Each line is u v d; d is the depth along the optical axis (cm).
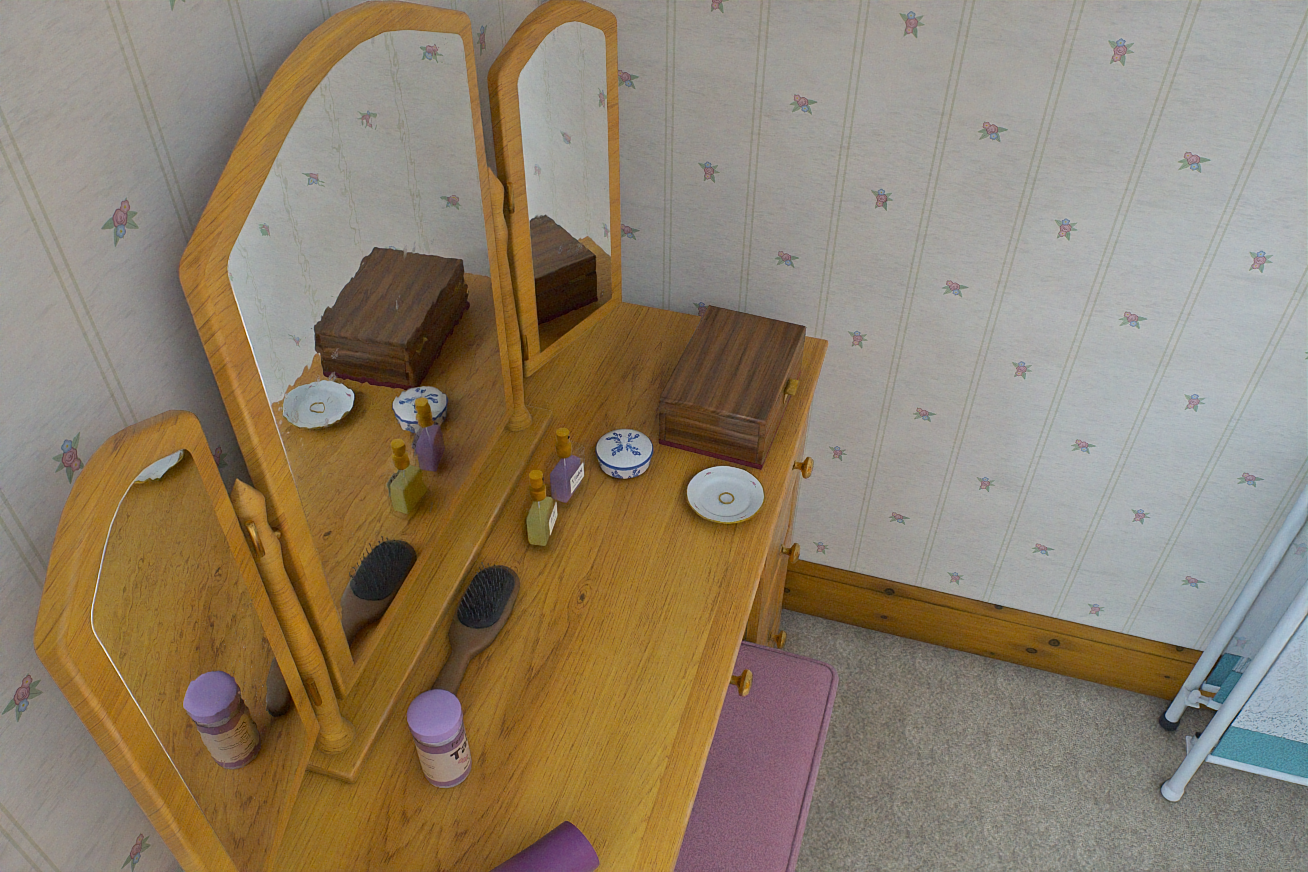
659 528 139.6
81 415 80.3
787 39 144.2
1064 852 185.2
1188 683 193.3
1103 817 189.9
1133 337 158.9
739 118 154.0
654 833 109.6
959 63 139.5
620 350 165.9
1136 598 194.3
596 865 102.7
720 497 142.8
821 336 175.8
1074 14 131.3
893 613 214.1
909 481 191.5
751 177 159.9
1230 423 163.8
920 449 185.7
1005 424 176.7
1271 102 131.2
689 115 156.0
